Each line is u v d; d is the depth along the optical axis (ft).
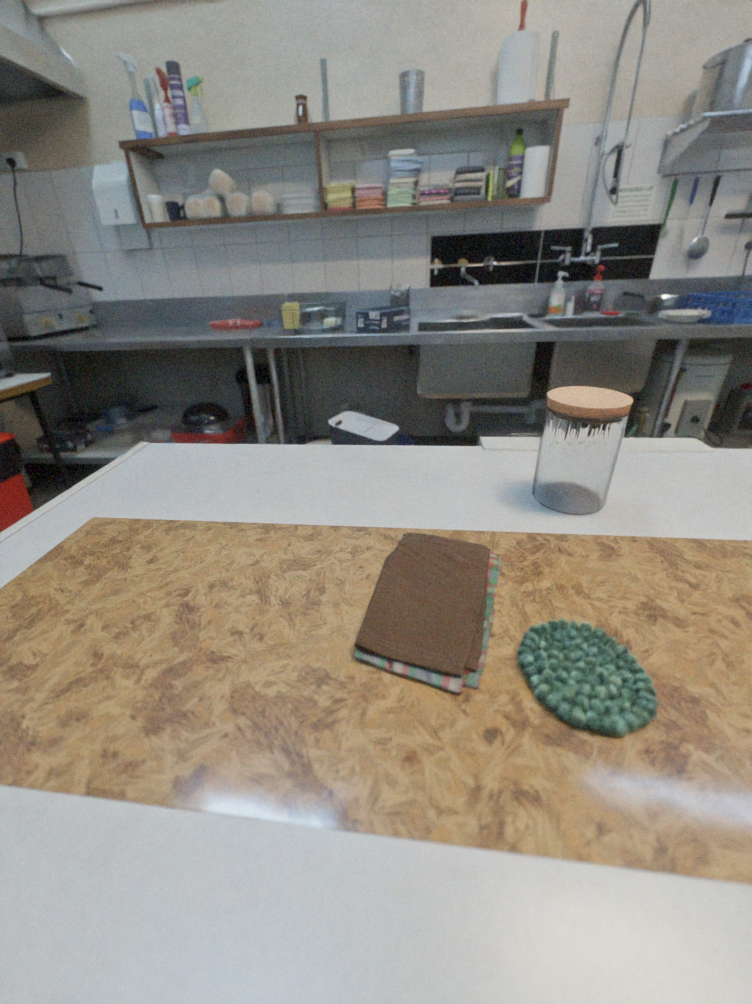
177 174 7.773
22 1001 0.651
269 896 0.748
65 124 7.708
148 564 1.626
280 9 6.634
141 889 0.764
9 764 0.971
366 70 6.835
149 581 1.535
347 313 8.435
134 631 1.320
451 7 6.381
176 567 1.602
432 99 6.895
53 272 8.940
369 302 8.289
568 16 6.268
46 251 8.761
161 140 6.941
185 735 1.014
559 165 7.056
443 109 6.934
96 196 7.694
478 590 1.373
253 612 1.372
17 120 7.775
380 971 0.663
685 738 0.959
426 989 0.645
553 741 0.965
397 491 2.074
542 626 1.226
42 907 0.748
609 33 6.294
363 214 7.066
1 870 0.798
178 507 2.023
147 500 2.100
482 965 0.664
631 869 0.760
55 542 1.796
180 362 9.517
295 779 0.916
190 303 8.759
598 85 6.567
